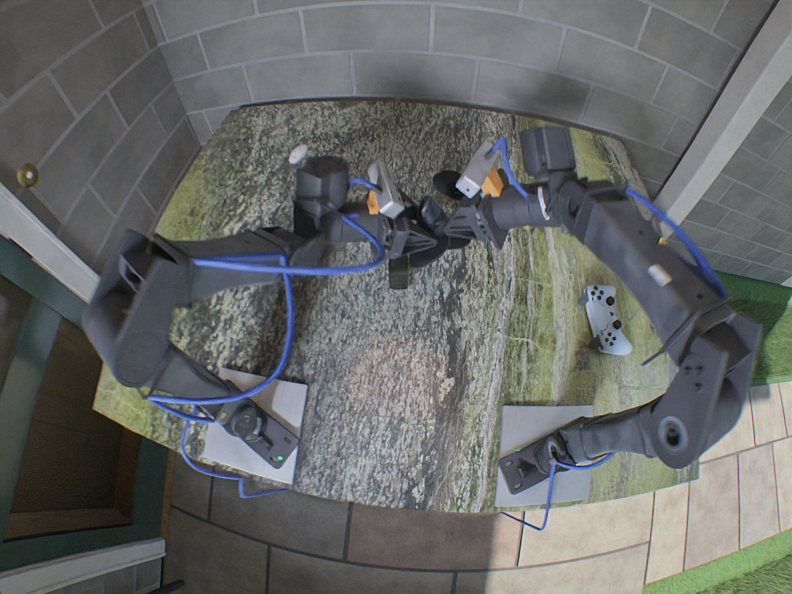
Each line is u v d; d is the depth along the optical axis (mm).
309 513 1126
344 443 559
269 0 746
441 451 552
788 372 1269
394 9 796
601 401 582
